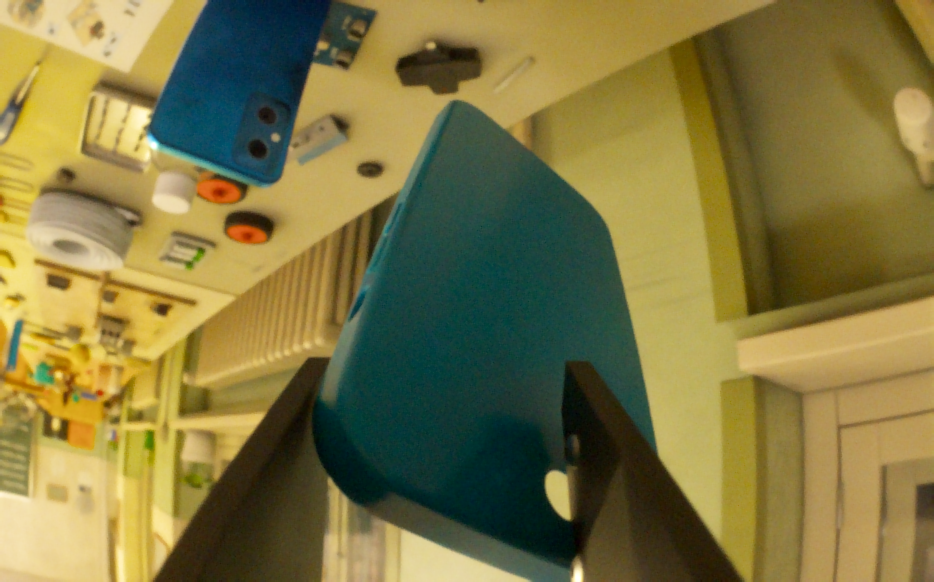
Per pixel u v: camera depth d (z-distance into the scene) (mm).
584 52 365
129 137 439
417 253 108
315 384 86
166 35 322
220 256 755
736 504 466
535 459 94
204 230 666
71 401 3520
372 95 420
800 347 424
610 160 689
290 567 65
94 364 1864
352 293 1288
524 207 164
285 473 67
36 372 1895
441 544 80
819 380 531
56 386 2948
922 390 492
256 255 752
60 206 515
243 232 634
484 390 97
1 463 4709
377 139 483
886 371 492
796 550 546
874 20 538
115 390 1818
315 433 77
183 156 216
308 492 78
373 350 83
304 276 1337
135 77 361
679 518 51
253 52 246
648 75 667
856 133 560
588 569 76
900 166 509
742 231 551
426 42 352
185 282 874
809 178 609
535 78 397
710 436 509
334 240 1268
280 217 636
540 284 139
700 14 311
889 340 362
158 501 2347
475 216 137
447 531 77
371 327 86
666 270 594
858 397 558
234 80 236
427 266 108
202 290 909
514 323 118
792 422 577
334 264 1255
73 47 305
